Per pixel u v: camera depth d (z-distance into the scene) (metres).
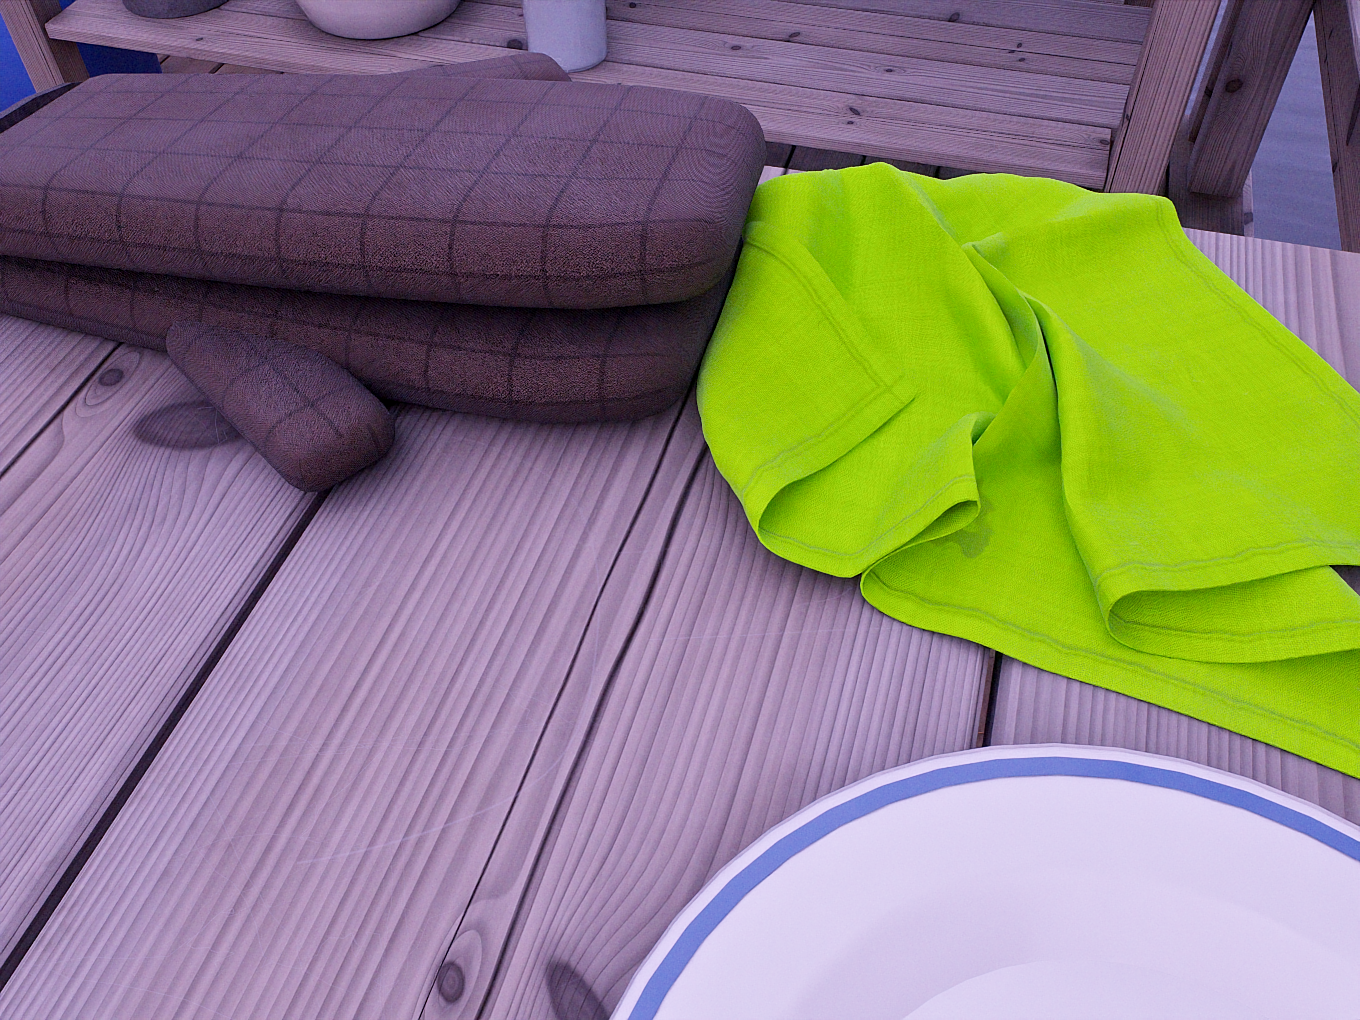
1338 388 0.432
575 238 0.368
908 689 0.351
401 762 0.337
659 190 0.382
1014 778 0.310
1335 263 0.482
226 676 0.358
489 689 0.353
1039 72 1.575
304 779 0.334
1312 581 0.359
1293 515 0.381
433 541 0.392
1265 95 1.760
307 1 1.615
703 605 0.372
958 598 0.369
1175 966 0.290
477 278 0.377
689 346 0.408
